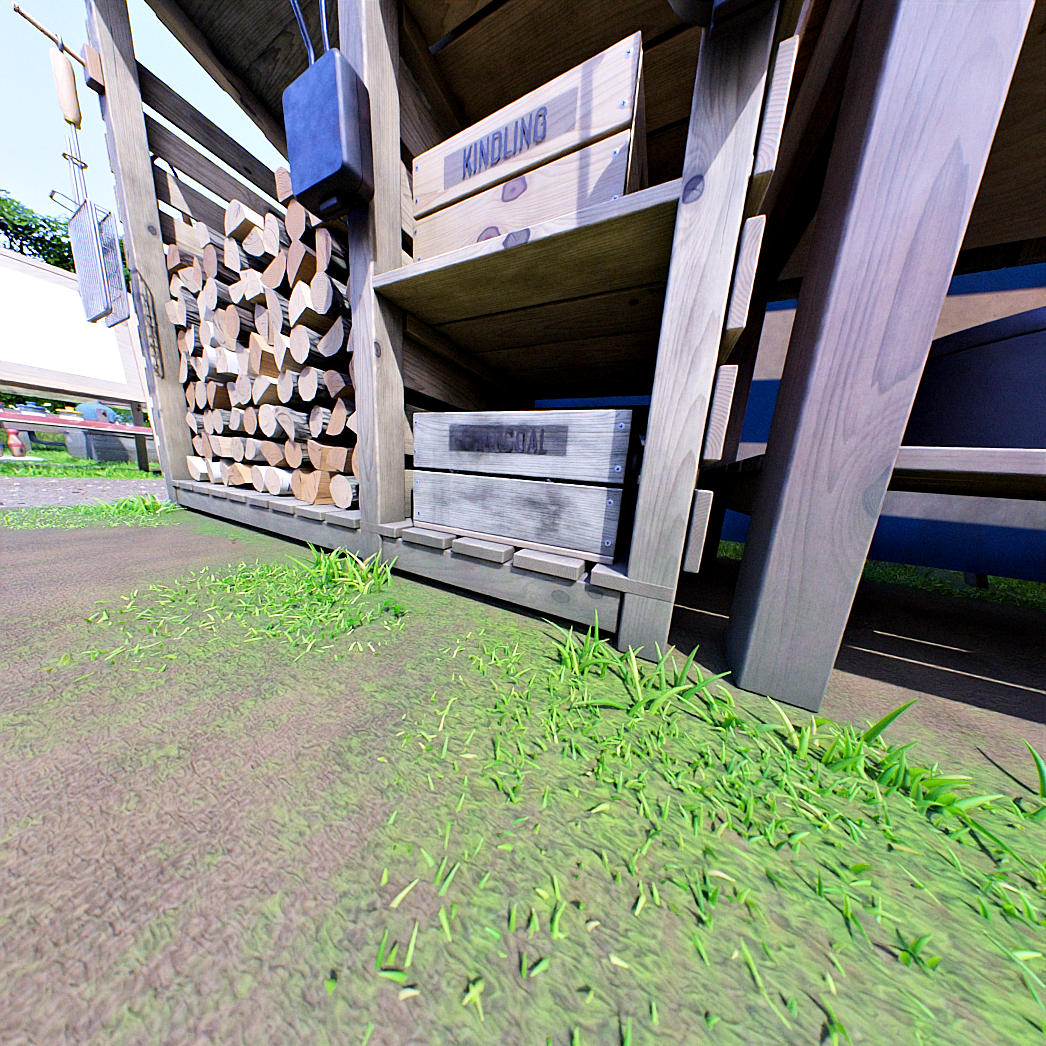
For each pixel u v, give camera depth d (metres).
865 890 0.140
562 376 0.689
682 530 0.274
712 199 0.231
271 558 0.519
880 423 0.210
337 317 0.514
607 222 0.269
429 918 0.120
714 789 0.173
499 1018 0.100
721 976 0.112
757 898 0.134
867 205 0.198
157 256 0.761
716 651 0.337
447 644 0.308
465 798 0.165
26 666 0.234
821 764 0.204
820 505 0.230
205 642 0.280
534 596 0.362
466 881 0.132
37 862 0.127
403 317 0.455
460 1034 0.096
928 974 0.116
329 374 0.542
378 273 0.405
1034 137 0.320
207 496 0.754
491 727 0.213
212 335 0.704
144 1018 0.095
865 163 0.196
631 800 0.171
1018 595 0.644
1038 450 0.185
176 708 0.207
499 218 0.341
